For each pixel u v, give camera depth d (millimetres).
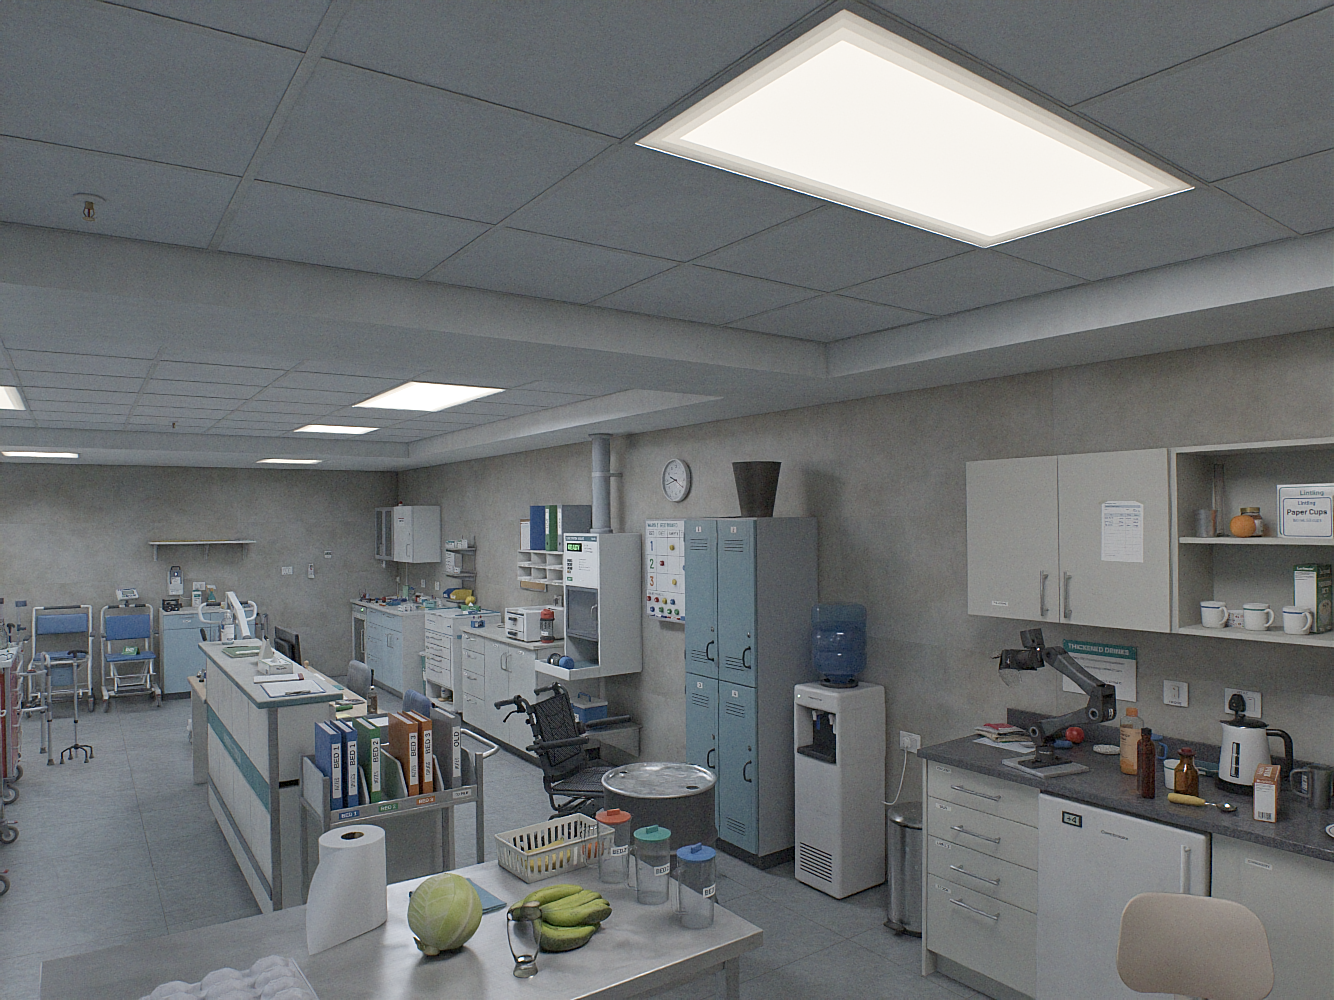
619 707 6219
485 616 7610
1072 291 2799
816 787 4075
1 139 1595
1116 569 2954
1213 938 1988
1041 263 2534
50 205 1958
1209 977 1981
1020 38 1322
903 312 3158
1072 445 3423
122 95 1457
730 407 4681
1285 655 2787
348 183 1892
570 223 2182
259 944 1865
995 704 3705
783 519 4451
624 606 5899
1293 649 2768
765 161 1800
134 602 8717
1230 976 1957
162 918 3755
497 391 5013
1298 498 2563
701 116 1592
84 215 2032
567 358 3217
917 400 4059
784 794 4421
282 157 1743
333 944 1861
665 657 5748
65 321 2481
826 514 4545
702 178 1897
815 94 1508
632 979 1740
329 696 3539
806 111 1573
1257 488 2846
